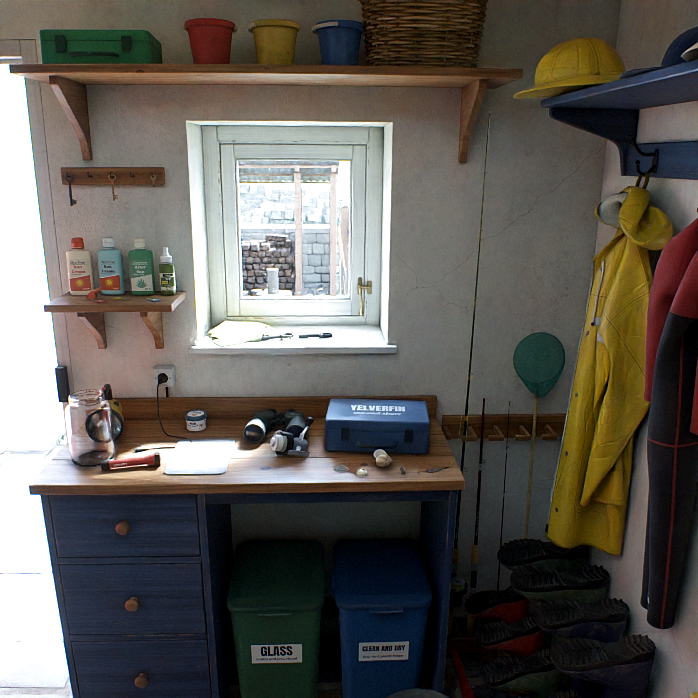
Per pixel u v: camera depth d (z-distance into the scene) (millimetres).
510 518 2268
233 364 2060
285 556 2063
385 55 1630
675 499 1387
